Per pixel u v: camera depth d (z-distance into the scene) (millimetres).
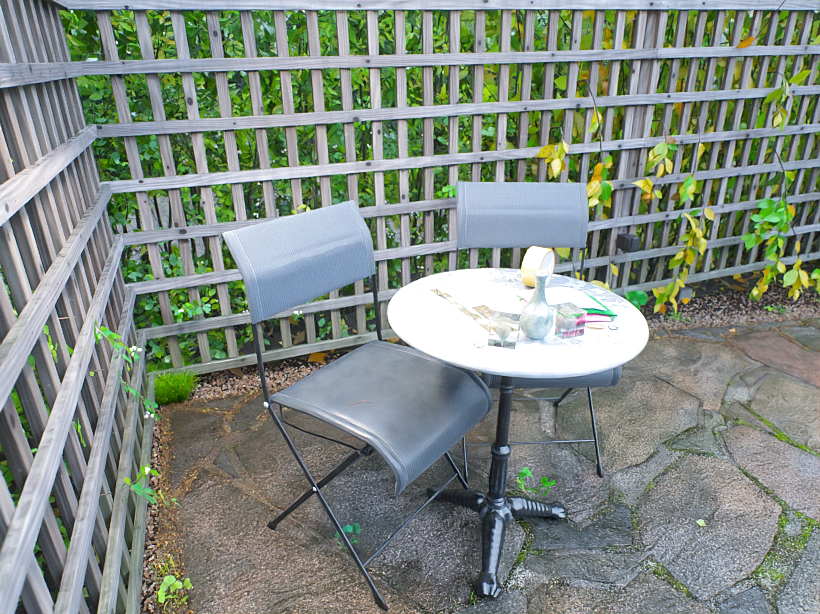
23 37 1363
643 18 2570
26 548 782
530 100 2509
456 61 2327
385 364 1652
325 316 3174
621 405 2381
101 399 1513
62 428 1029
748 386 2533
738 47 2757
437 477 1951
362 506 1820
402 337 1294
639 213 3152
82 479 1195
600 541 1696
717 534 1726
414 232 3044
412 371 1607
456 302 1455
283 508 1808
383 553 1645
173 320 2351
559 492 1888
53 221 1318
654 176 2904
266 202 2297
